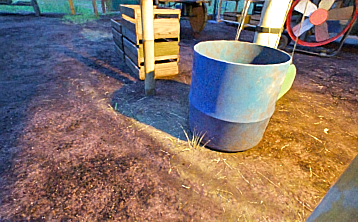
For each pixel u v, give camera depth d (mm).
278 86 680
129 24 1365
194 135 875
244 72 608
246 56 927
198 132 835
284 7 1123
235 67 608
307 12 2284
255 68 598
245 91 643
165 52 1432
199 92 744
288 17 2330
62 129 907
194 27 3502
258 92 648
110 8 5642
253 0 3776
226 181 691
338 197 326
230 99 669
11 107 1049
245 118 702
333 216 338
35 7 4323
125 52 1682
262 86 638
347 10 2094
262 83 631
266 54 857
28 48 2076
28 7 5915
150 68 1155
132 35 1359
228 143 777
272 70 613
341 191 320
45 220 548
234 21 4360
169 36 1384
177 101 1190
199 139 848
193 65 758
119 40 1809
